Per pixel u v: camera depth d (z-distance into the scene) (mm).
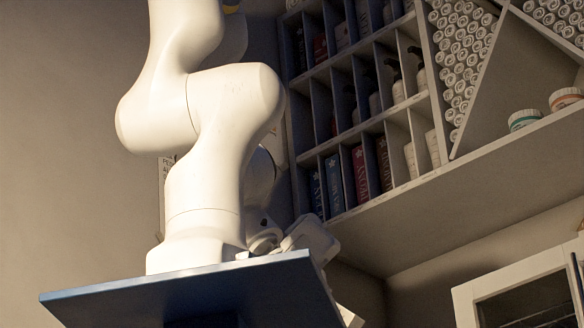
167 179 1631
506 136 2268
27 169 2038
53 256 2004
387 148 2478
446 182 2378
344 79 2707
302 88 2758
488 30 2426
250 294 1456
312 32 2809
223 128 1633
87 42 2294
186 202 1585
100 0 2377
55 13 2256
